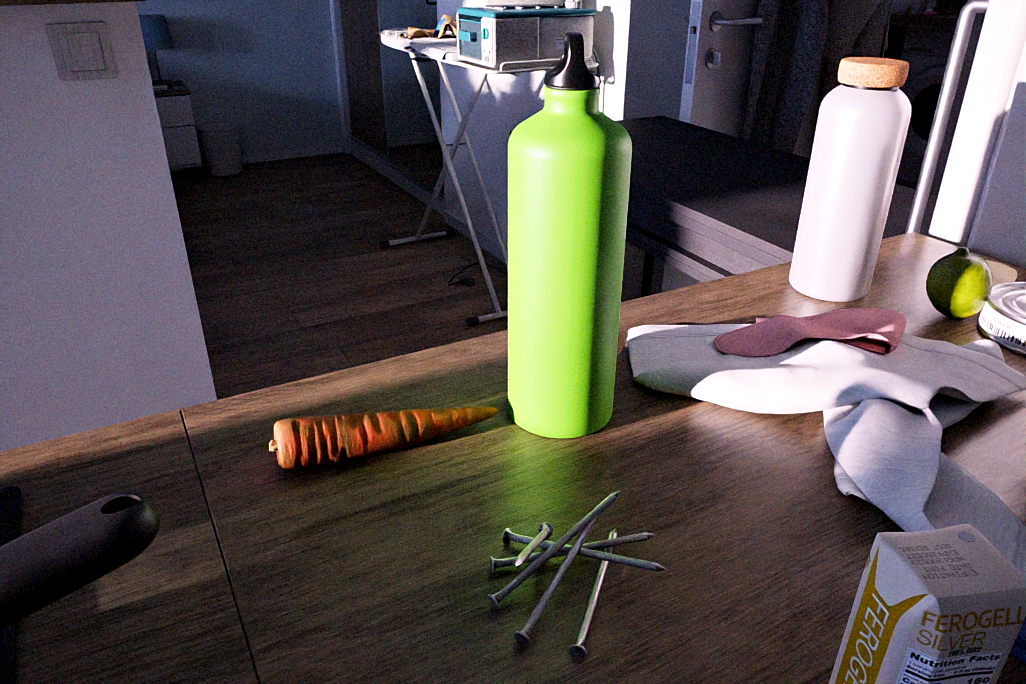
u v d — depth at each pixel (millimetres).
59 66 1138
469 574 390
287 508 435
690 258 1436
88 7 1133
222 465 471
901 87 4157
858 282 682
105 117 1203
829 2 2380
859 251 667
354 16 4349
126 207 1271
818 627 360
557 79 415
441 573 391
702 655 345
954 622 244
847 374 493
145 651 346
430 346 2540
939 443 441
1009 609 247
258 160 4724
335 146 4924
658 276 2651
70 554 264
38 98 1149
